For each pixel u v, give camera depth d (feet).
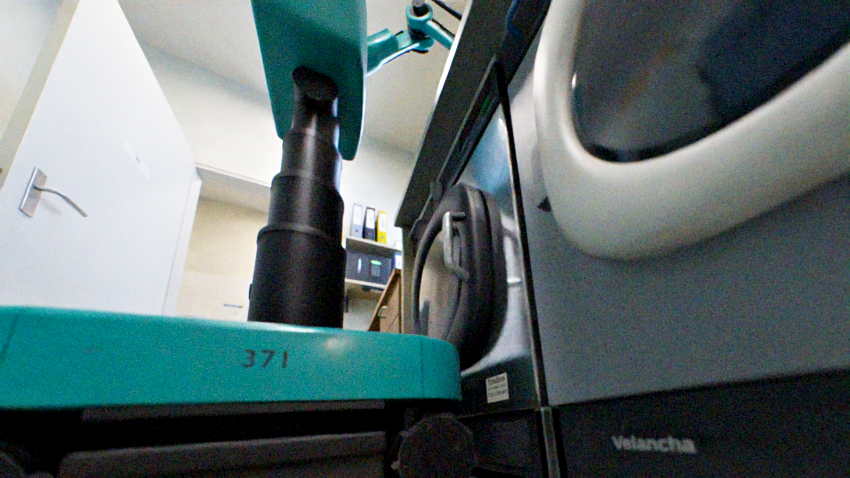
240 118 7.607
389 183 9.387
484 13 1.768
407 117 9.025
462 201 1.919
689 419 0.797
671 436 0.836
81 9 3.722
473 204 1.852
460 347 1.847
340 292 1.873
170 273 6.092
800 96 0.527
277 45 1.929
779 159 0.556
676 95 1.034
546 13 1.455
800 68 0.757
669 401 0.846
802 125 0.528
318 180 1.884
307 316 1.622
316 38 1.909
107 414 0.837
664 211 0.741
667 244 0.783
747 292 0.692
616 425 0.993
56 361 0.815
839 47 0.700
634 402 0.940
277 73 2.076
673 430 0.832
